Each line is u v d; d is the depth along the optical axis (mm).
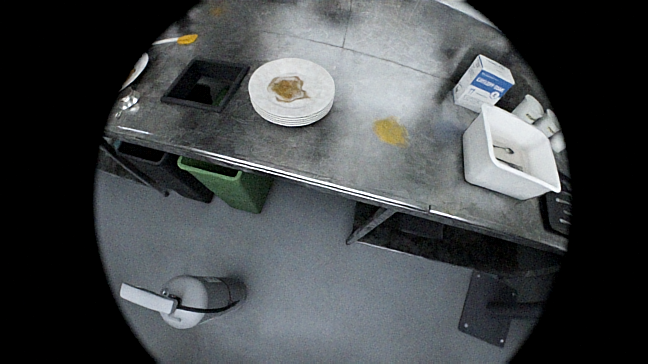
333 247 1445
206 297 722
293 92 667
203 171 859
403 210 639
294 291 1312
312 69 703
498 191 679
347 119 712
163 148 604
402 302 1372
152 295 576
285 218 1473
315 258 1403
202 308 699
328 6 710
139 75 682
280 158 624
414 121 753
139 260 1230
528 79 730
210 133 624
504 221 653
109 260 1183
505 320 1390
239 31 829
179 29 810
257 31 840
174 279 717
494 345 1324
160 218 1350
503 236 650
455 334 1331
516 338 1354
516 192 651
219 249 1339
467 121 800
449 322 1357
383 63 857
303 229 1462
